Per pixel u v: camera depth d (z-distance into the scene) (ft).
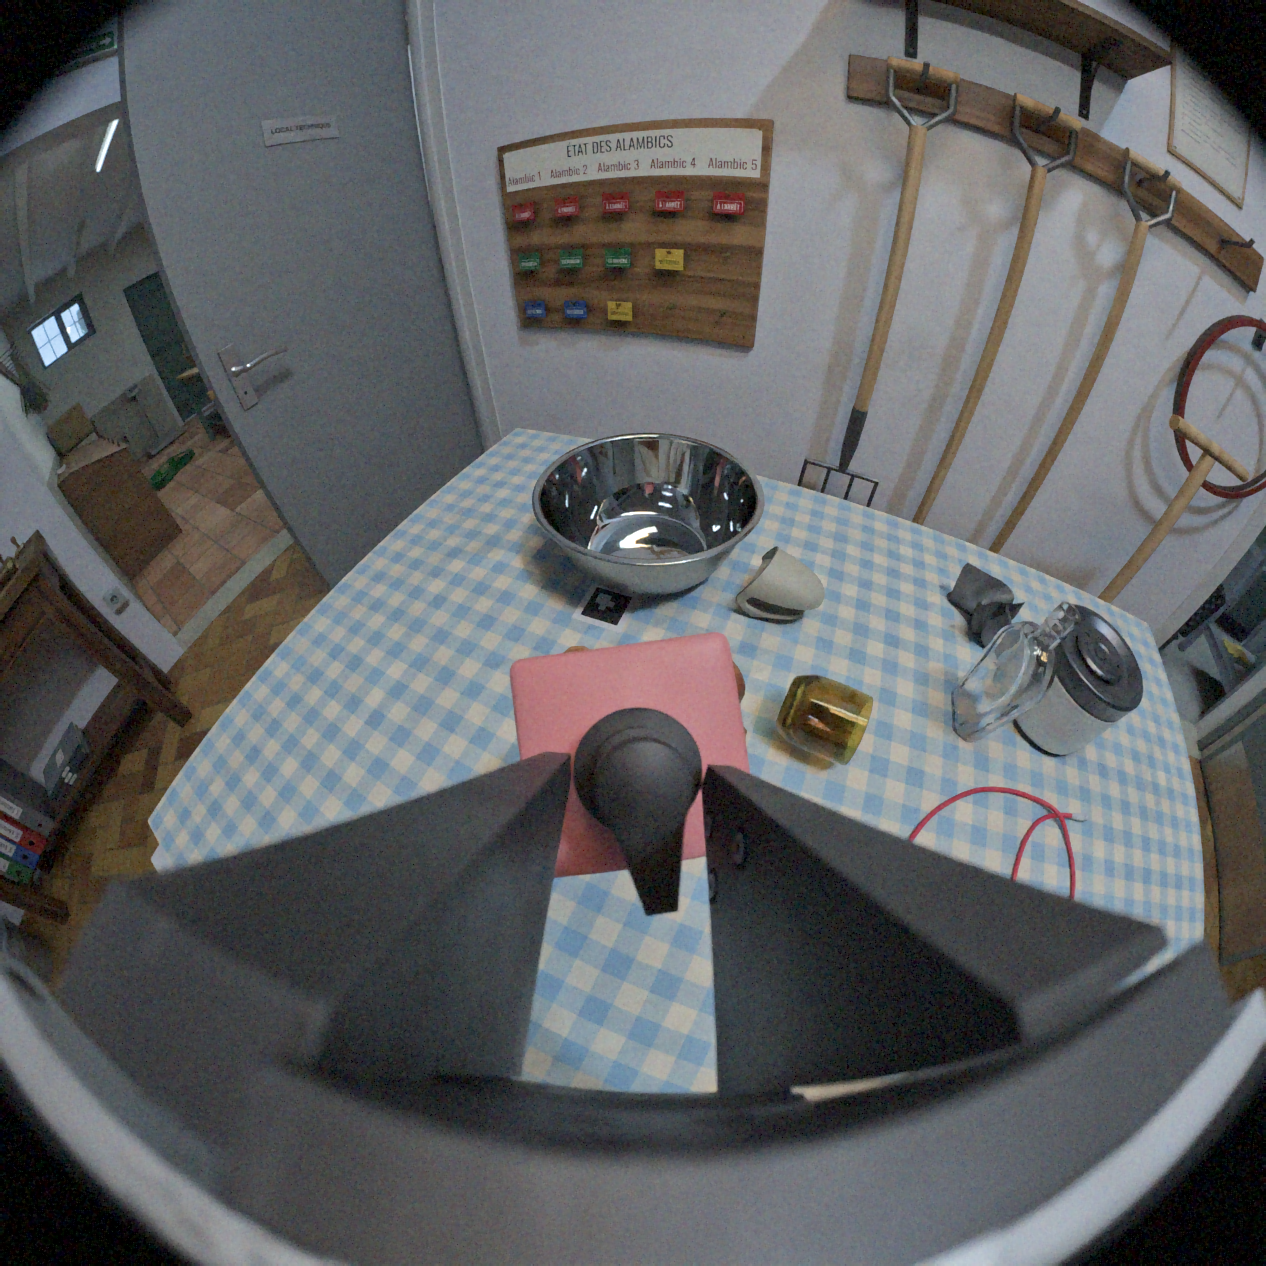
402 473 4.025
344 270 2.489
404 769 1.397
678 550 2.069
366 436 3.427
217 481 8.185
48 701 2.531
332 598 1.956
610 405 4.048
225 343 1.873
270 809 1.256
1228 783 2.096
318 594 5.261
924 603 1.825
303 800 1.293
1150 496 1.972
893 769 1.338
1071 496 2.454
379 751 1.438
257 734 1.456
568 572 2.002
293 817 1.247
